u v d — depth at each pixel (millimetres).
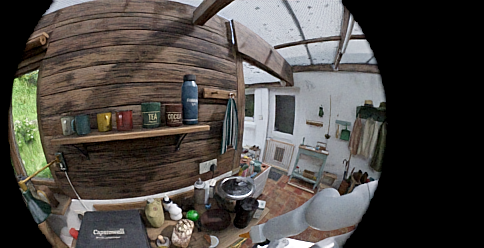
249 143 3089
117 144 492
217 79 743
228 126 786
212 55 704
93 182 410
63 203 214
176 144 657
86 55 309
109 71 412
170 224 462
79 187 349
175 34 545
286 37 766
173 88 609
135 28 416
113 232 236
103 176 450
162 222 434
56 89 238
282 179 1860
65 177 292
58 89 247
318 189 1006
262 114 2642
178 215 506
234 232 391
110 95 442
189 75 523
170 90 602
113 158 483
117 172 498
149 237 340
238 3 474
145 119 440
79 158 364
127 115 391
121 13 331
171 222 479
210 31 662
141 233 289
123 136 350
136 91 512
